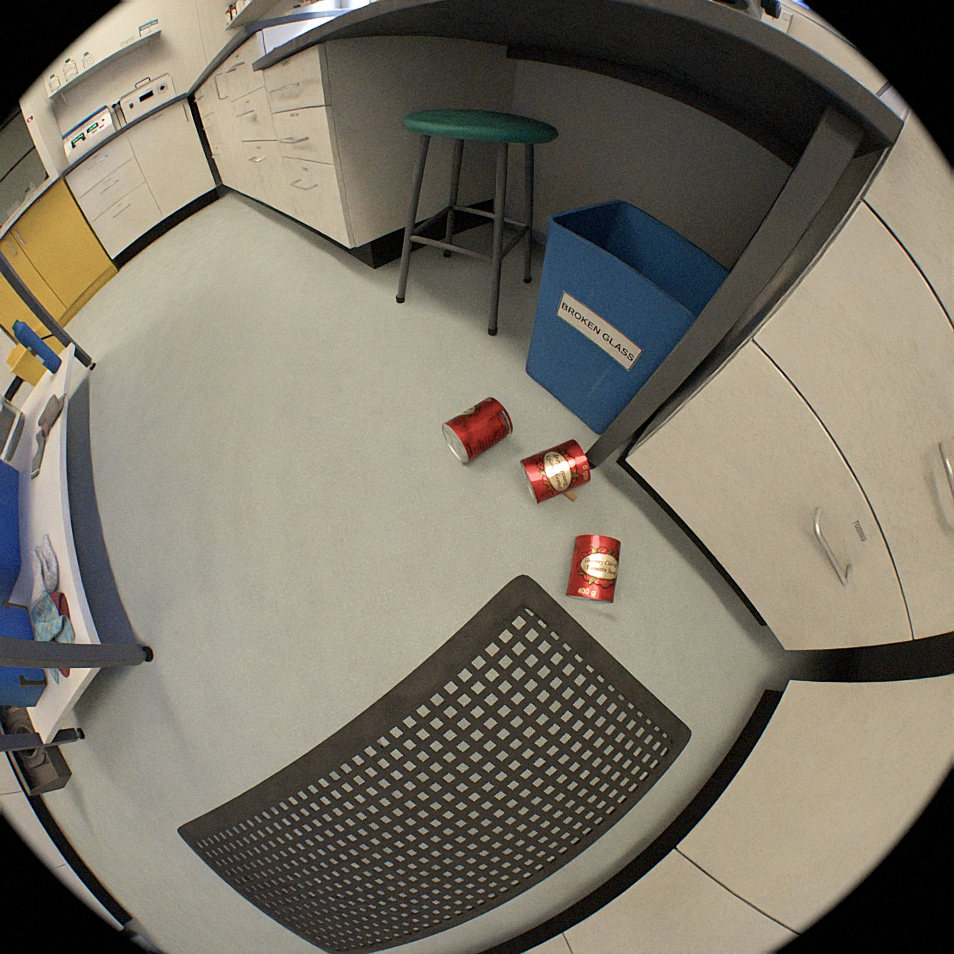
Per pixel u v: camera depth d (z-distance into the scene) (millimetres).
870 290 92
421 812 380
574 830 353
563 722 460
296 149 544
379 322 795
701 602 557
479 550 589
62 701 191
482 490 634
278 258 933
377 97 411
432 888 279
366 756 418
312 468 632
